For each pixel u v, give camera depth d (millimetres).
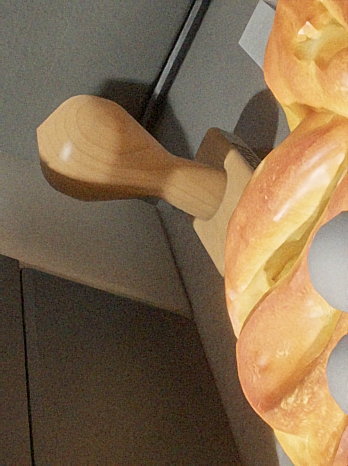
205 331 296
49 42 402
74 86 414
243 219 194
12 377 230
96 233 322
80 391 239
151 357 269
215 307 294
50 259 291
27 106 414
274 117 304
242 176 271
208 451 243
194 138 366
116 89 419
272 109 308
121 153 258
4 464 202
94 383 245
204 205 278
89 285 292
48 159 260
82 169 256
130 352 266
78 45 406
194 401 260
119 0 400
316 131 177
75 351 253
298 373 173
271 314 179
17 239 292
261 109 316
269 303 179
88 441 223
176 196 276
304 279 171
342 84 171
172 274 323
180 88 401
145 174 266
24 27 397
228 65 357
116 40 408
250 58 339
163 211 364
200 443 244
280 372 178
